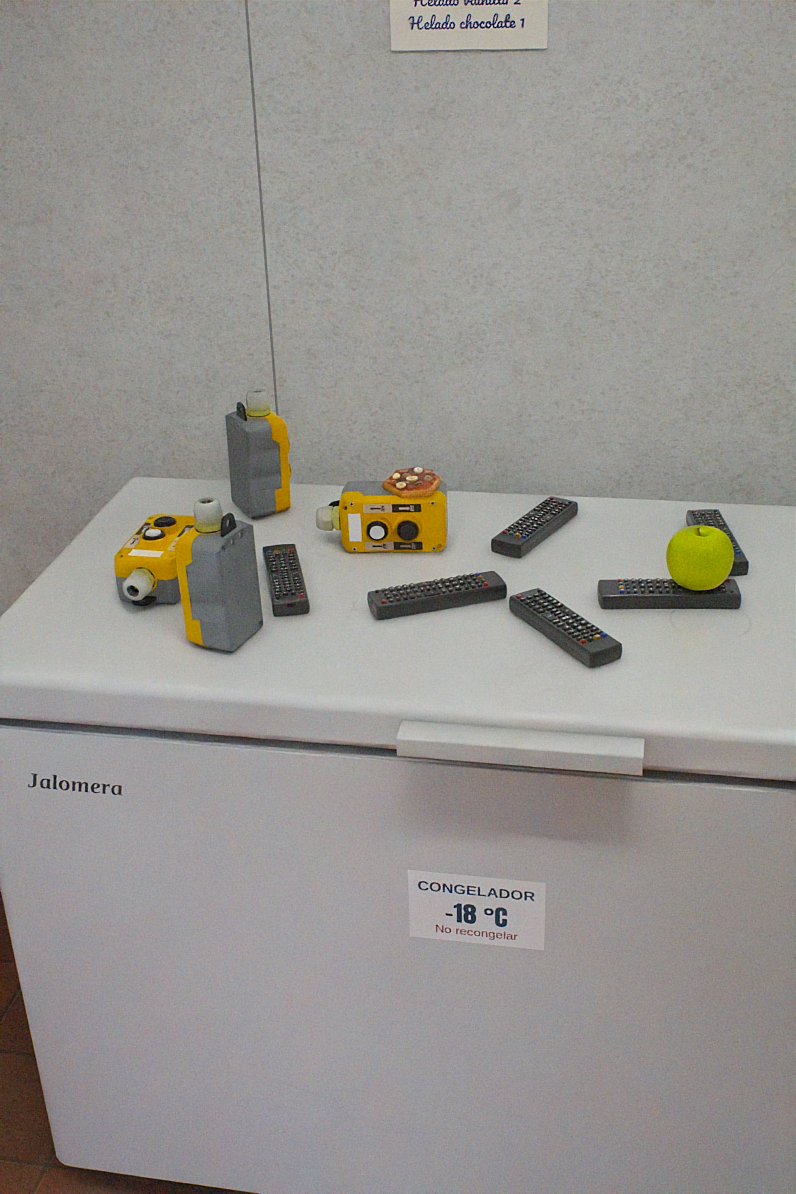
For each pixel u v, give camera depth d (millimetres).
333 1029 1710
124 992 1750
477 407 2020
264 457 1878
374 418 2060
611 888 1526
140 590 1643
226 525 1530
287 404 2076
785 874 1473
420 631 1609
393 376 2023
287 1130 1813
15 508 2255
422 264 1937
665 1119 1673
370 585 1721
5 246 2044
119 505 1978
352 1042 1714
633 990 1588
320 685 1506
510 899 1559
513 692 1479
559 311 1931
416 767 1500
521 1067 1679
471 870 1551
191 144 1920
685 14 1725
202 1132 1847
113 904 1682
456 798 1509
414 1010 1669
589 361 1956
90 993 1763
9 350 2123
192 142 1918
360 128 1866
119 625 1647
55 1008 1789
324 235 1944
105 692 1529
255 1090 1789
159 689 1517
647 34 1744
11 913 1725
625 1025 1615
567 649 1549
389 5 1786
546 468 2044
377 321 1988
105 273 2034
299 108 1869
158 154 1936
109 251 2017
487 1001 1639
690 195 1825
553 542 1818
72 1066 1835
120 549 1694
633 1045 1627
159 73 1883
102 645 1603
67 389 2135
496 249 1907
